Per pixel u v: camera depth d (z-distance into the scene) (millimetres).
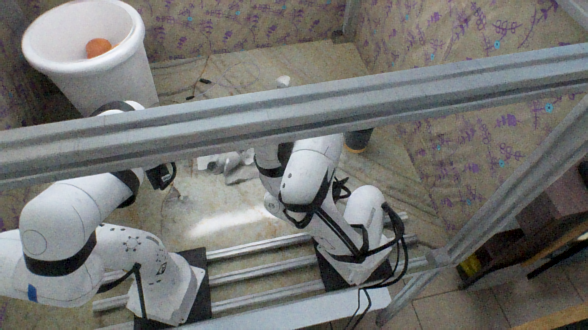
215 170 1116
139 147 340
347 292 1559
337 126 380
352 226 701
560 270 1856
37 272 454
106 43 1124
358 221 707
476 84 379
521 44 656
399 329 1693
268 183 734
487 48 741
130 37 981
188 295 852
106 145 330
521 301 1769
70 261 459
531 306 1756
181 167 1138
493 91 390
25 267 475
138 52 1036
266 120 349
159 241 713
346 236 600
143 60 1078
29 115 1156
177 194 1085
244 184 1107
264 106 368
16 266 478
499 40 706
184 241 1004
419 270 967
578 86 418
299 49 1455
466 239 862
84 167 347
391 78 382
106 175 521
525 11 635
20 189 1043
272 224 1035
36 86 1230
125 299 902
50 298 474
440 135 968
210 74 1370
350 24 1420
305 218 577
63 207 448
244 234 1018
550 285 1813
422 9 948
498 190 723
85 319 891
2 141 332
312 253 990
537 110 647
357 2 1337
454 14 825
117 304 892
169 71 1377
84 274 486
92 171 353
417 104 379
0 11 1094
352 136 1111
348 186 1107
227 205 1067
